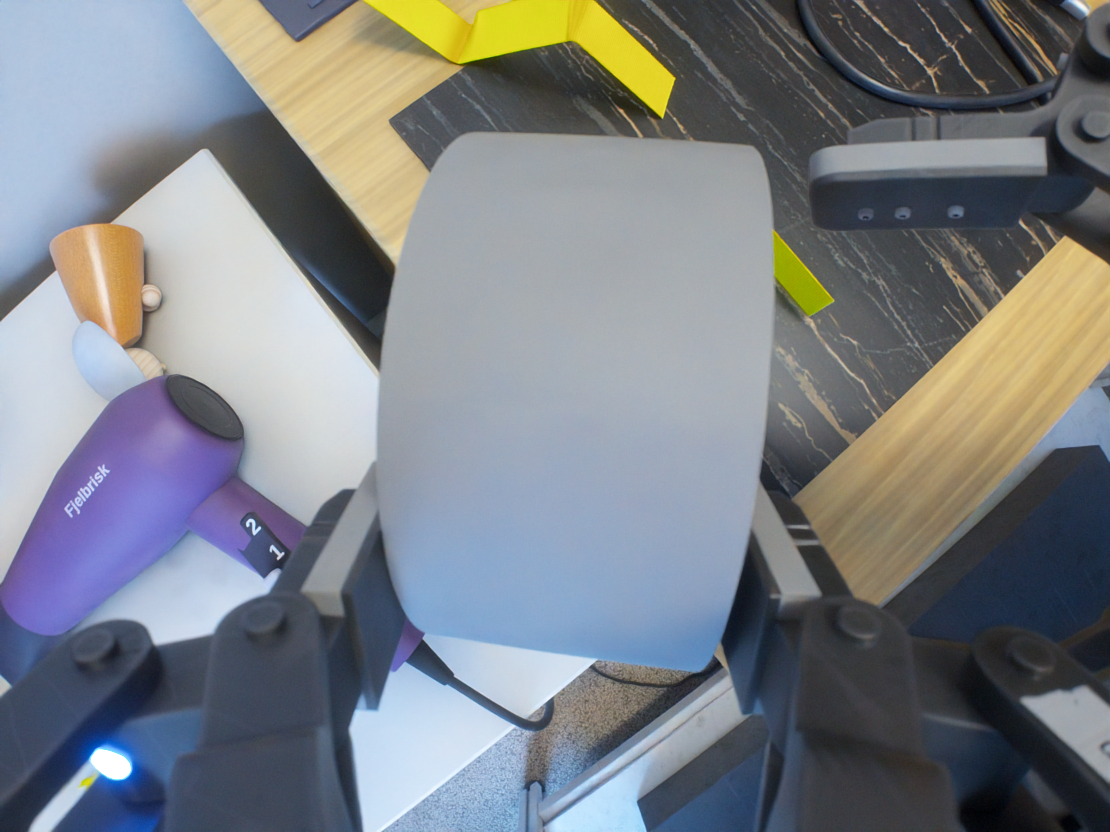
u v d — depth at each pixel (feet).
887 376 0.821
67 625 1.118
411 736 1.232
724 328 0.243
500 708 1.205
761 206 0.263
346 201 0.847
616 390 0.247
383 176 0.834
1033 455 3.357
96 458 0.990
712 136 0.846
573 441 0.251
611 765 3.154
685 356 0.244
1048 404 0.836
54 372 1.277
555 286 0.255
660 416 0.245
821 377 0.817
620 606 0.279
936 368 0.834
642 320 0.248
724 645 0.305
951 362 0.836
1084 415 3.394
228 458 1.101
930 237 0.843
